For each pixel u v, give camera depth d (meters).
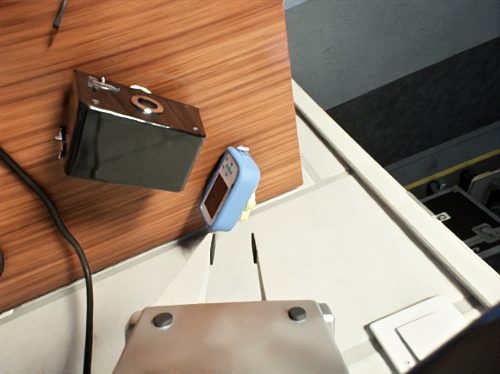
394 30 1.480
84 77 0.294
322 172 0.546
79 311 0.465
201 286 0.172
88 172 0.296
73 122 0.275
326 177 0.539
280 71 0.383
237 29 0.339
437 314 0.364
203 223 0.498
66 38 0.299
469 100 1.917
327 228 0.473
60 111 0.333
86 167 0.292
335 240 0.458
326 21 1.346
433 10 1.488
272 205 0.522
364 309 0.393
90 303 0.409
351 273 0.423
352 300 0.402
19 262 0.431
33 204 0.387
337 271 0.428
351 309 0.395
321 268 0.435
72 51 0.306
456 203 2.128
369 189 0.505
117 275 0.490
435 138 2.033
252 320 0.118
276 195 0.515
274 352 0.103
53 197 0.389
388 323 0.370
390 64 1.584
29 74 0.307
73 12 0.289
